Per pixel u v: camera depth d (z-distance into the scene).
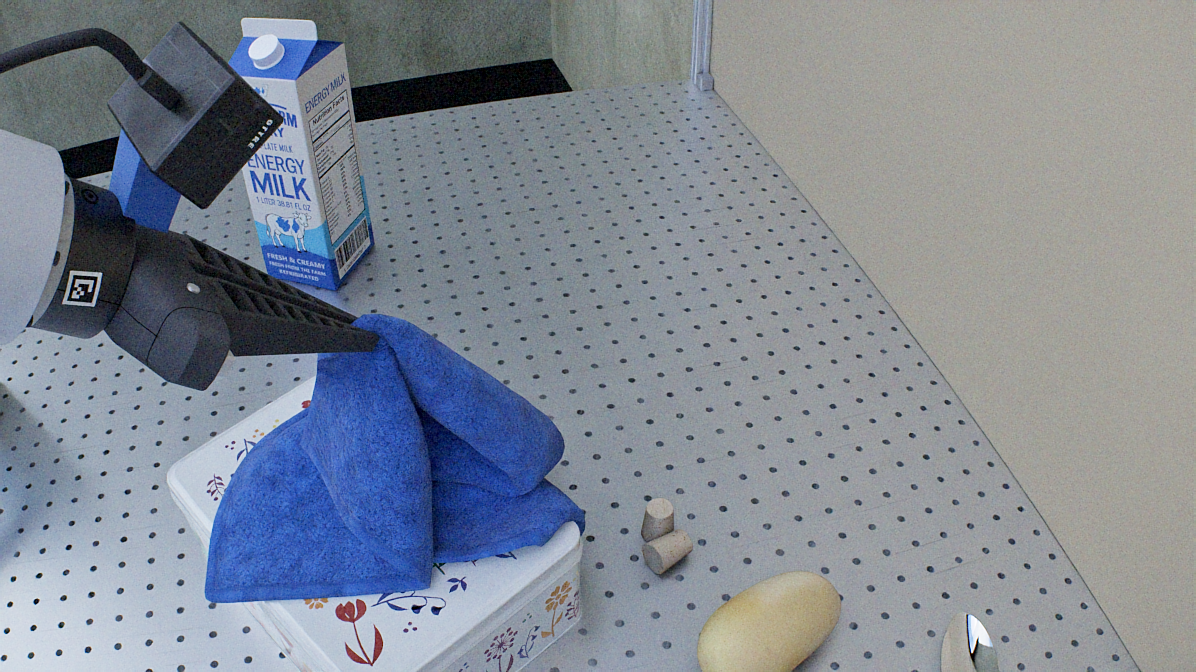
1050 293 0.621
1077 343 0.598
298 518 0.550
